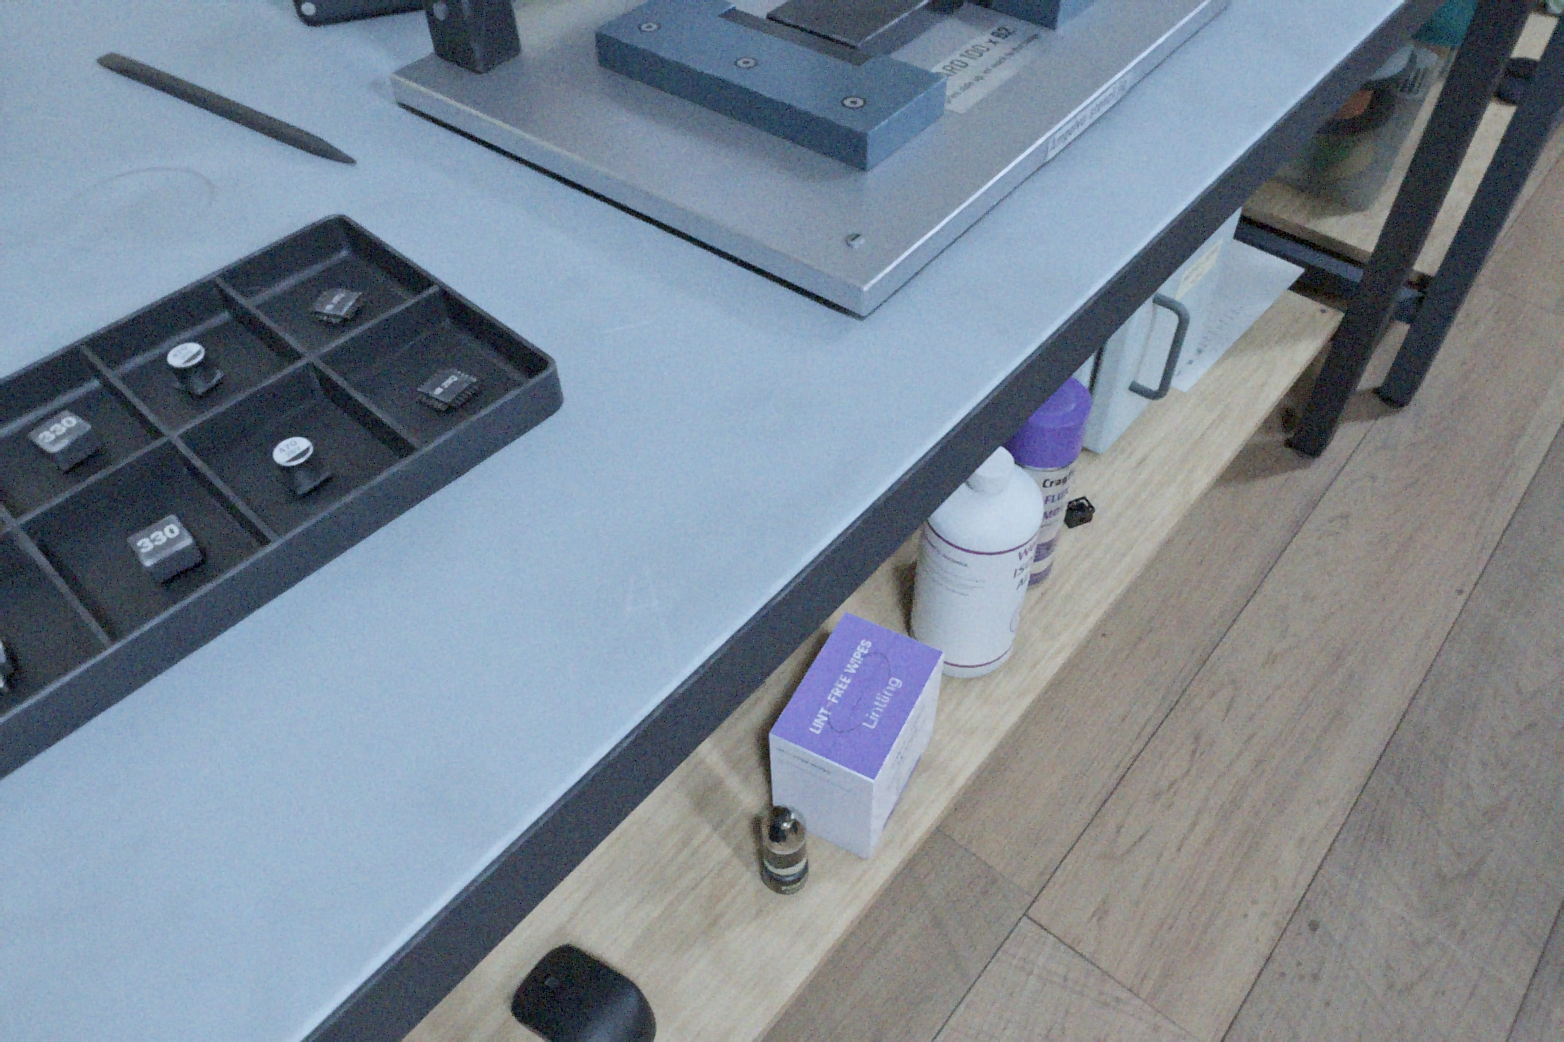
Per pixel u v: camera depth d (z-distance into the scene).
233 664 0.261
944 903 1.045
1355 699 1.184
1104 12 0.440
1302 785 1.119
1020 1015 0.978
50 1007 0.210
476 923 0.234
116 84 0.443
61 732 0.245
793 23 0.411
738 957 0.794
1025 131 0.382
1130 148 0.403
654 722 0.253
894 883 1.058
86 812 0.236
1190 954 1.010
